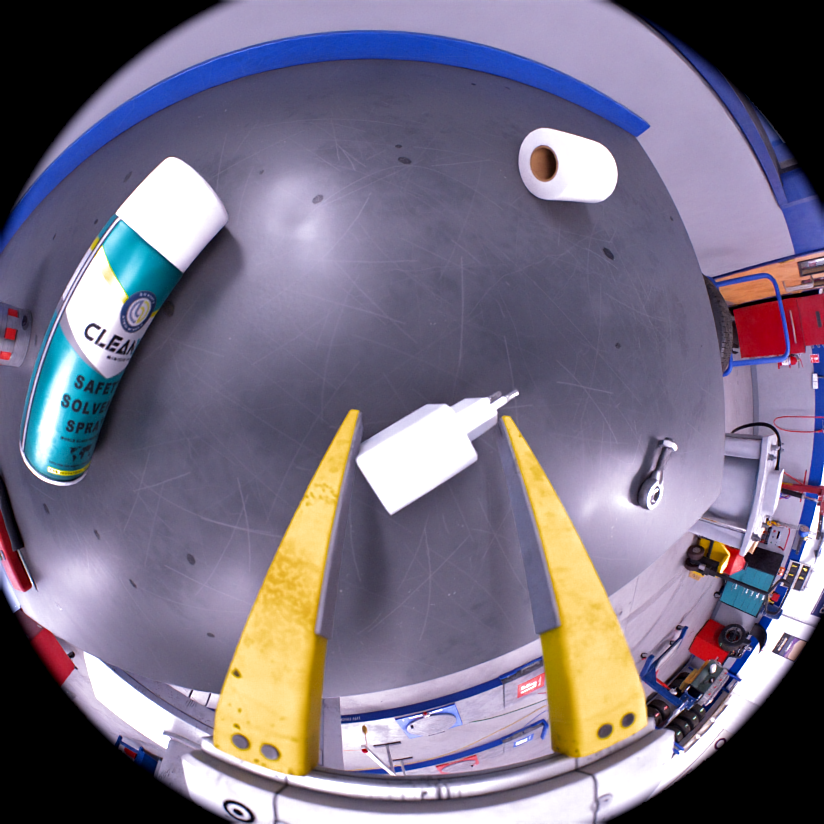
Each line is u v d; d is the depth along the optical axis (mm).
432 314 156
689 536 1590
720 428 246
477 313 162
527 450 109
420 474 112
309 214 139
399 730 991
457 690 1134
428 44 123
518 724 1282
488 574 168
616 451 190
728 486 606
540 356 172
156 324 120
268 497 139
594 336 183
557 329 175
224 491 133
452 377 159
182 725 121
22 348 69
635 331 195
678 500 219
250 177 129
